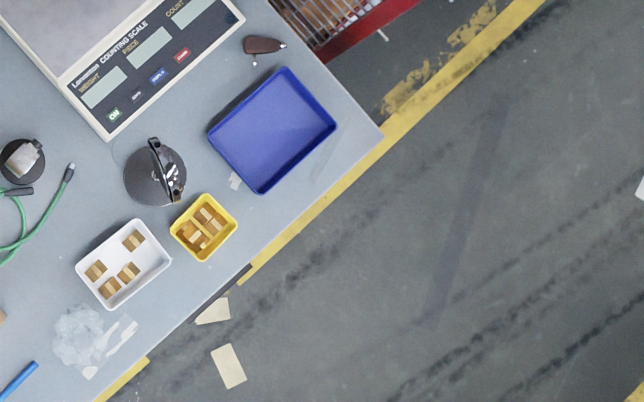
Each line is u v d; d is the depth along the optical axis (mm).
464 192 3133
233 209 2228
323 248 3128
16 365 2221
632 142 3138
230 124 2228
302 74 2233
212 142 2190
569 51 3142
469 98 3138
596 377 3125
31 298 2223
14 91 2230
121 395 3119
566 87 3140
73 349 2169
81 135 2229
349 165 2231
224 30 2188
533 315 3128
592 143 3137
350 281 3127
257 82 2233
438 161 3134
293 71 2233
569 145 3137
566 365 3126
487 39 3141
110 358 2222
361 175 3132
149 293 2224
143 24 2187
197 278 2225
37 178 2219
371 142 2232
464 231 3131
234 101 2232
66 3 2147
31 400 2220
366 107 3136
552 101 3139
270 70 2233
